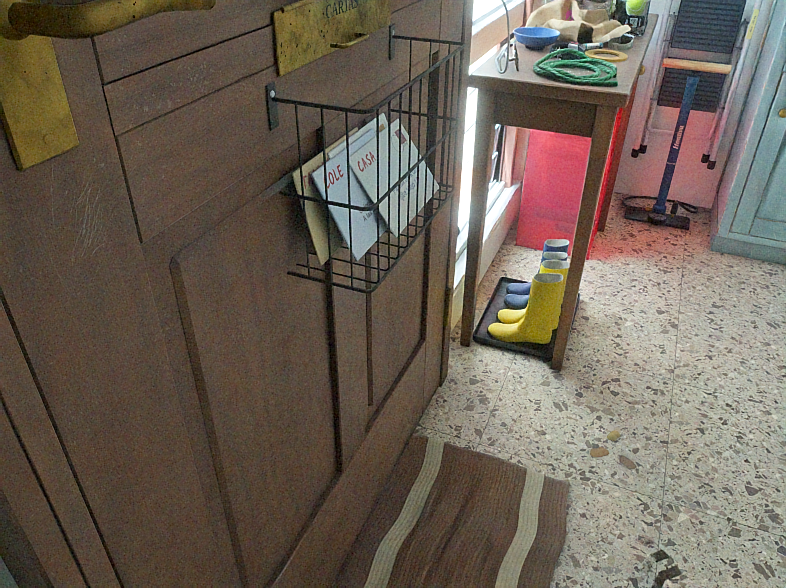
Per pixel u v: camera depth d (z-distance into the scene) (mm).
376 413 1187
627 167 2497
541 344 1706
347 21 716
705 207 2458
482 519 1270
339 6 691
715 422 1504
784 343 1757
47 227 413
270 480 823
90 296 461
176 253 558
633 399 1568
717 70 2037
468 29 1141
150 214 500
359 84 792
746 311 1883
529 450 1430
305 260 775
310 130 705
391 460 1333
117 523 546
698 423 1501
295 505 919
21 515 440
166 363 561
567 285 1511
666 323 1831
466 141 2706
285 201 699
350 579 1155
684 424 1498
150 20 454
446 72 763
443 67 1073
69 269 437
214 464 696
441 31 1024
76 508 490
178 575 657
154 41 462
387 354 1160
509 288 1928
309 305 813
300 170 648
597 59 1356
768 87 1822
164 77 480
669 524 1269
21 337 413
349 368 985
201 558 693
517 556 1198
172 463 603
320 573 1075
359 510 1201
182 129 512
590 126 1302
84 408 480
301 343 817
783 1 1872
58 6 334
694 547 1225
